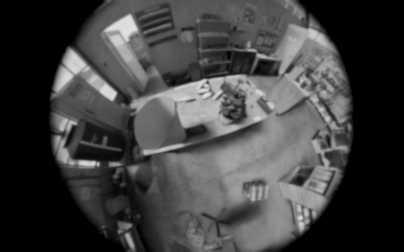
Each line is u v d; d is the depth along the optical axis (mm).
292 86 863
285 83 981
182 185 989
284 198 642
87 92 565
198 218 710
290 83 882
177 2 568
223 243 256
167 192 927
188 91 846
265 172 954
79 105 439
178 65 1836
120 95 1752
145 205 777
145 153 550
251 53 1501
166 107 413
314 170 435
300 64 1584
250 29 1170
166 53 1443
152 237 451
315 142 872
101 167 779
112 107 1119
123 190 765
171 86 2073
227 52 1763
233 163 1104
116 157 877
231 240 266
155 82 2318
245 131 1337
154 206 788
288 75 867
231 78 927
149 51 1244
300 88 726
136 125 283
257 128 1340
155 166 1136
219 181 993
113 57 926
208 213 749
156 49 1271
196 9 749
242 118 647
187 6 671
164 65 1699
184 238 506
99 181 575
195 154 1220
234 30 1125
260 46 1622
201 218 709
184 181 1020
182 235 538
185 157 1204
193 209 792
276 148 1109
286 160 965
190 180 1026
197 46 1475
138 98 2015
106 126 977
